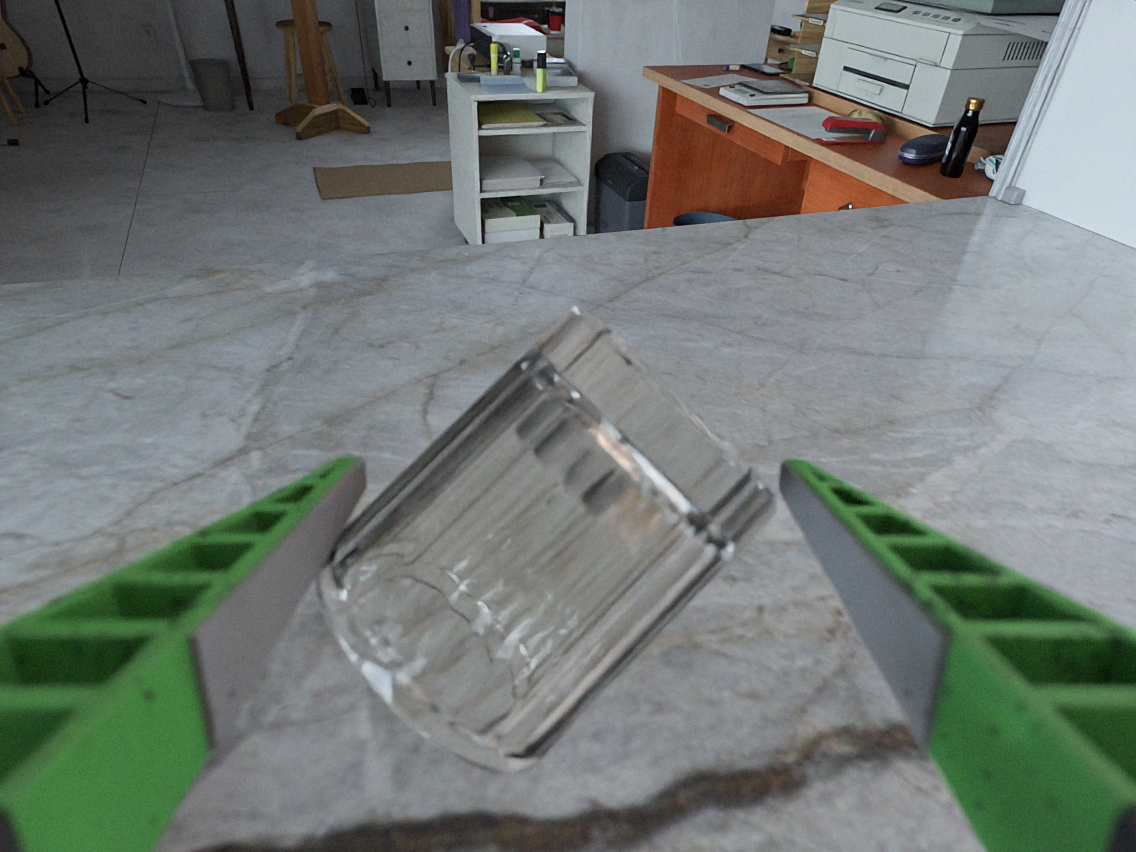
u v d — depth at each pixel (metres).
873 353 0.632
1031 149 0.966
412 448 0.490
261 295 0.658
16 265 2.577
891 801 0.312
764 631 0.381
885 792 0.315
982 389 0.592
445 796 0.303
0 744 0.072
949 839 0.301
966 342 0.657
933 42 1.613
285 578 0.110
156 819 0.079
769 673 0.360
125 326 0.599
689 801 0.307
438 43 5.119
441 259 0.744
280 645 0.358
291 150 3.854
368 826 0.292
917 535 0.116
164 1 4.260
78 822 0.066
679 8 2.681
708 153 2.516
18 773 0.062
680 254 0.789
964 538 0.447
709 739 0.330
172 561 0.105
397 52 4.549
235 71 4.782
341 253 2.825
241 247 2.816
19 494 0.435
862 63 1.808
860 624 0.109
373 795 0.302
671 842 0.293
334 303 0.653
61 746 0.065
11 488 0.438
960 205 0.973
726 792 0.311
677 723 0.335
